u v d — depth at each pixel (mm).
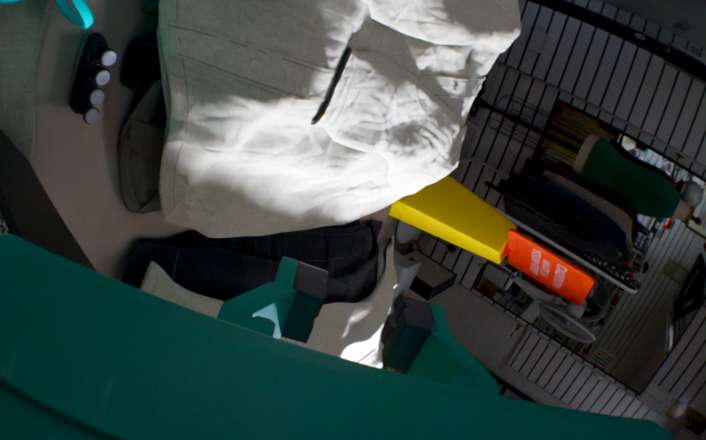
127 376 73
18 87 356
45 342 70
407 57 569
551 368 3941
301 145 494
